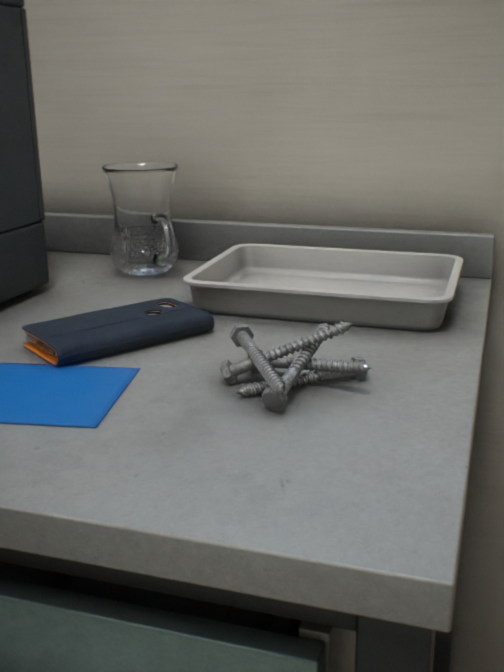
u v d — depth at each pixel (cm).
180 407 56.8
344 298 73.2
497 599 106.6
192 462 48.7
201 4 94.9
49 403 57.4
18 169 80.1
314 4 91.0
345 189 96.3
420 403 57.1
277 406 55.3
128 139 102.9
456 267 81.5
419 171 93.0
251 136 97.9
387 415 55.1
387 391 59.3
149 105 100.6
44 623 47.9
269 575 40.0
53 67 103.0
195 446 50.8
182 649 45.2
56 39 101.8
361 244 94.0
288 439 51.7
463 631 109.6
